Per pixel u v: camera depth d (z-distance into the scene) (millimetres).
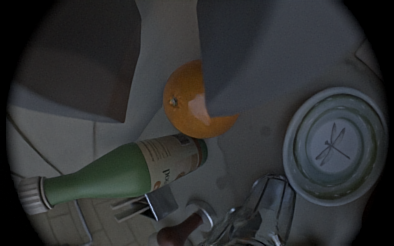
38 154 151
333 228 65
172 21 112
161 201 214
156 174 105
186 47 156
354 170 54
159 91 222
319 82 78
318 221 79
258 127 123
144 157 102
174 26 119
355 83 54
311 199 72
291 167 87
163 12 98
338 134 66
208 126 94
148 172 100
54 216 424
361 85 50
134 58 69
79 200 623
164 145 124
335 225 64
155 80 191
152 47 134
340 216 62
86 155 294
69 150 224
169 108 100
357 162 53
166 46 141
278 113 108
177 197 231
